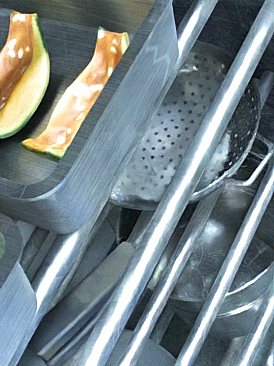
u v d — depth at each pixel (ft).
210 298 3.675
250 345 3.509
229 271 3.725
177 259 3.821
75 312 3.146
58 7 2.858
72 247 2.433
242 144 3.901
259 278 4.272
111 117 2.359
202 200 3.954
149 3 2.615
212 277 5.157
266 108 5.058
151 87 2.544
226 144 4.015
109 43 2.565
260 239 5.205
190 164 2.464
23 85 2.653
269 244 5.157
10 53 2.746
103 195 2.510
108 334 2.248
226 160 4.038
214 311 3.652
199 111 4.165
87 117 2.223
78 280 5.388
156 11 2.366
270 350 4.858
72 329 3.134
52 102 2.728
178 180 2.445
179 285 5.187
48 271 2.395
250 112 4.151
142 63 2.434
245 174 4.796
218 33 4.651
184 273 5.222
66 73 2.781
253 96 3.879
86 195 2.367
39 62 2.711
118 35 2.541
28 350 3.134
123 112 2.420
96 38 2.831
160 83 2.596
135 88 2.443
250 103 3.911
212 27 4.630
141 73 2.448
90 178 2.357
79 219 2.384
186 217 5.117
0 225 2.110
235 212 5.122
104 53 2.594
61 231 2.408
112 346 2.255
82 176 2.308
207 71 4.118
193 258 5.262
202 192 3.618
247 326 4.819
